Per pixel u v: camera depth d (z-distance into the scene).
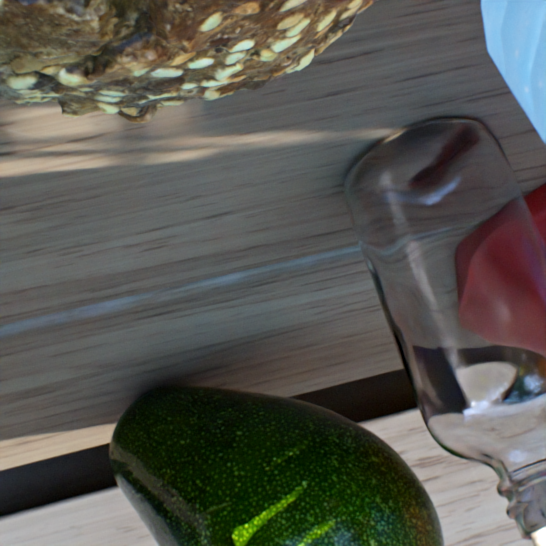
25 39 0.162
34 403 0.389
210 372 0.413
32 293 0.318
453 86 0.286
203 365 0.405
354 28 0.252
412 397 0.561
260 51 0.172
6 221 0.280
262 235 0.328
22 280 0.309
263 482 0.351
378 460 0.359
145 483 0.381
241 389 0.439
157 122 0.261
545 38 0.061
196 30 0.158
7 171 0.261
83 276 0.318
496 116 0.306
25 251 0.296
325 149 0.295
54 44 0.162
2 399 0.378
